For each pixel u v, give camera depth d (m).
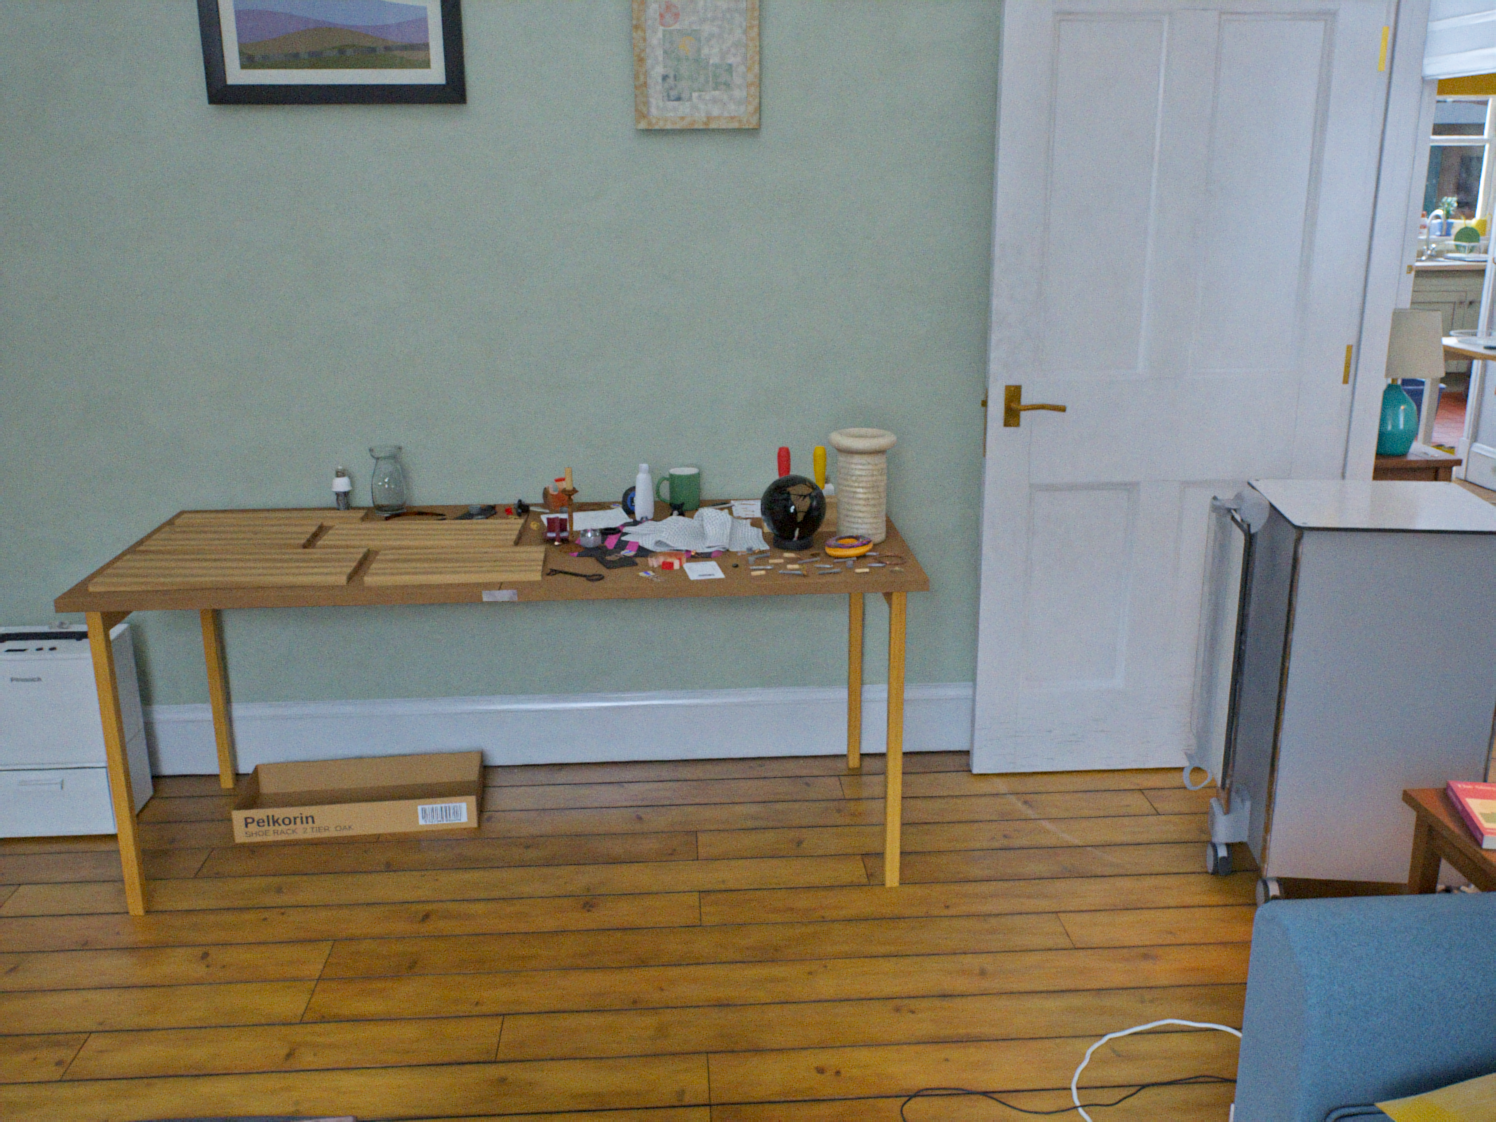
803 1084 2.399
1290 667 2.782
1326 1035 1.648
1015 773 3.628
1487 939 1.685
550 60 3.227
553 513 3.378
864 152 3.330
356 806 3.294
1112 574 3.495
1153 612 3.514
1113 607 3.520
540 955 2.800
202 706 3.603
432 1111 2.336
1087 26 3.124
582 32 3.215
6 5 3.123
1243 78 3.177
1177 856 3.185
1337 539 2.702
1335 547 2.706
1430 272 9.390
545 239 3.339
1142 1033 2.538
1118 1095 2.365
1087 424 3.366
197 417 3.405
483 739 3.666
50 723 3.215
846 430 3.092
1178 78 3.153
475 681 3.642
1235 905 2.976
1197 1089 2.379
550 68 3.232
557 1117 2.320
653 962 2.772
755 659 3.674
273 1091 2.390
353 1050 2.500
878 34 3.257
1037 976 2.715
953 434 3.537
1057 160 3.202
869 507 3.043
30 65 3.160
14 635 3.245
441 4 3.148
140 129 3.213
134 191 3.250
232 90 3.171
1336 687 2.784
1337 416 3.400
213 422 3.411
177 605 2.735
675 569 2.896
